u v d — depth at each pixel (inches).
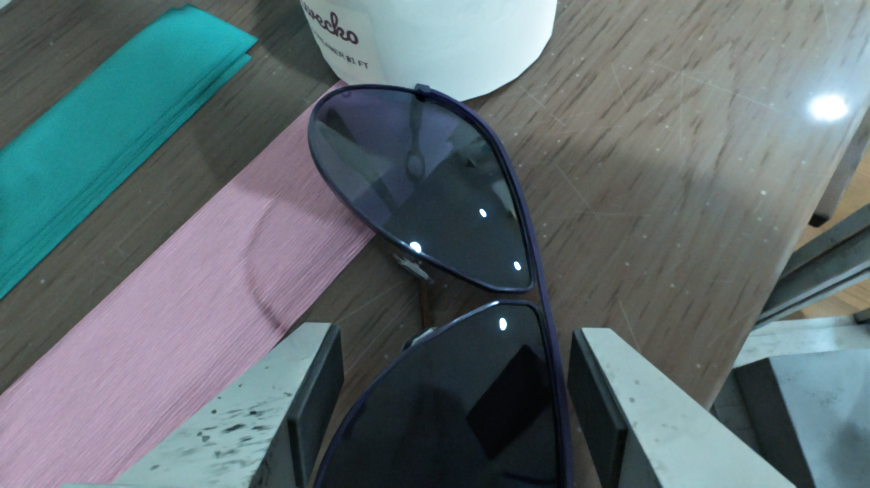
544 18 5.87
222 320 5.26
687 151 5.57
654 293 4.91
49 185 6.38
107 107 6.88
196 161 6.35
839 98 5.64
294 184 5.93
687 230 5.16
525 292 4.69
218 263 5.57
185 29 7.42
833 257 16.22
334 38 5.68
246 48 7.11
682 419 3.11
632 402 3.28
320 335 4.15
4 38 7.94
